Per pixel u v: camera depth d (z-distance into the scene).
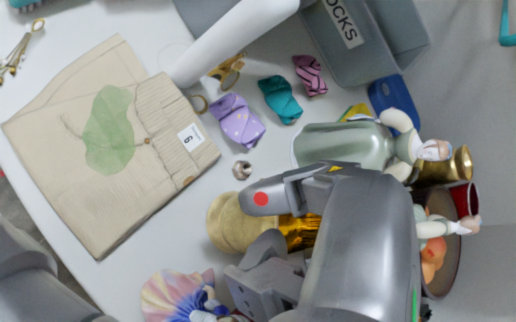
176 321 0.226
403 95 0.592
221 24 0.238
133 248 0.272
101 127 0.252
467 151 0.535
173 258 0.294
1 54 0.218
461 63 0.508
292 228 0.317
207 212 0.323
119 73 0.281
